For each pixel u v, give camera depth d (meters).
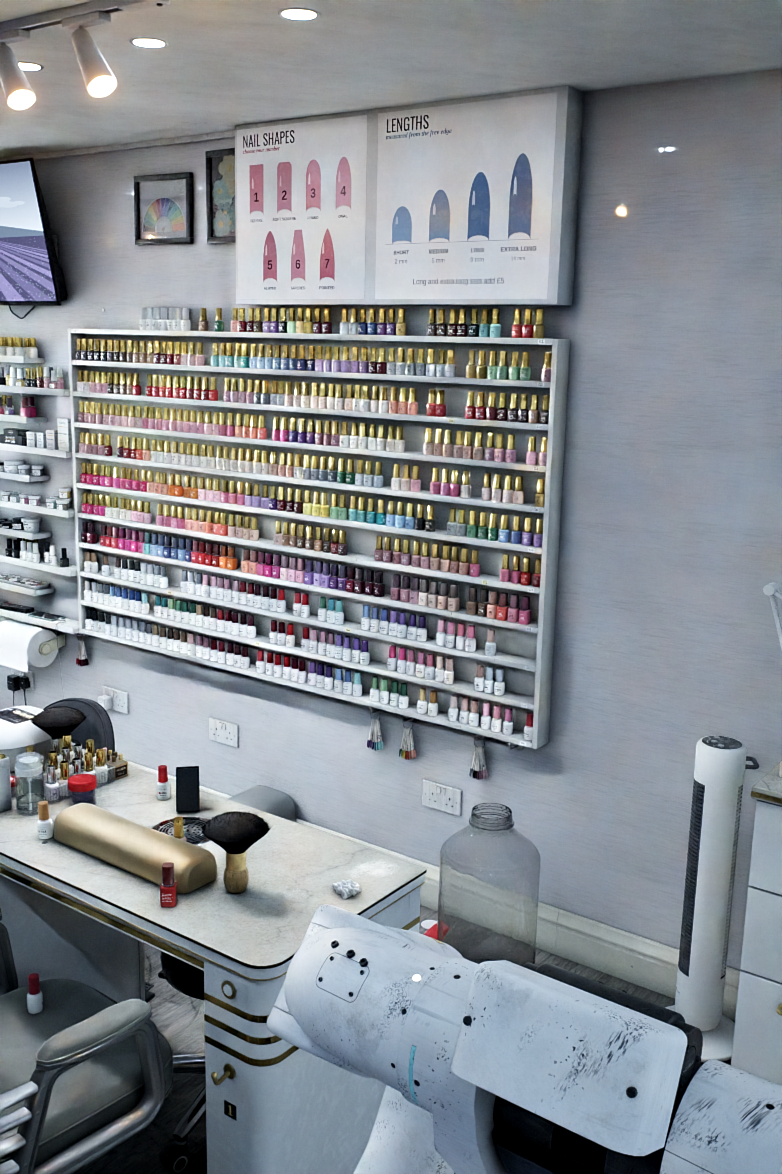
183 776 2.541
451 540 3.382
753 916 2.626
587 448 3.154
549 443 3.137
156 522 4.208
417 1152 1.009
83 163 4.162
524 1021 0.658
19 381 4.481
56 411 4.480
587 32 2.423
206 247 3.871
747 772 3.031
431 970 0.784
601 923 3.372
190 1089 2.814
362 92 3.068
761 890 2.608
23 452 4.478
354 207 3.376
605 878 3.343
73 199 4.225
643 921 3.291
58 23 2.375
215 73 2.882
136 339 4.141
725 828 2.885
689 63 2.671
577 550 3.223
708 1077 0.671
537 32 2.431
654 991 3.284
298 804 4.041
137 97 3.199
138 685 4.455
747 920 2.637
